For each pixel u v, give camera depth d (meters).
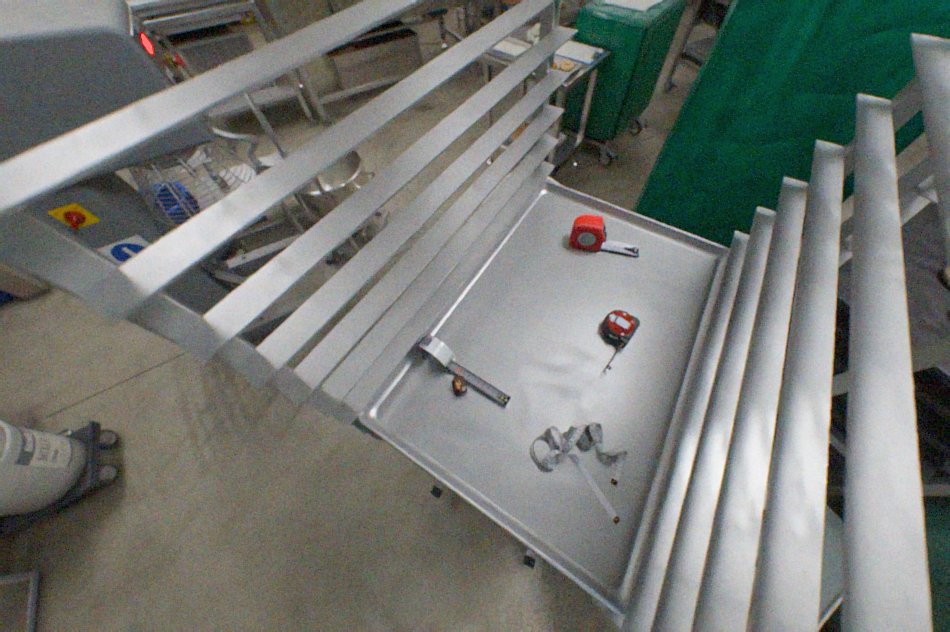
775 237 0.448
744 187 0.959
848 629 0.153
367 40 3.349
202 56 2.384
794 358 0.289
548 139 0.678
